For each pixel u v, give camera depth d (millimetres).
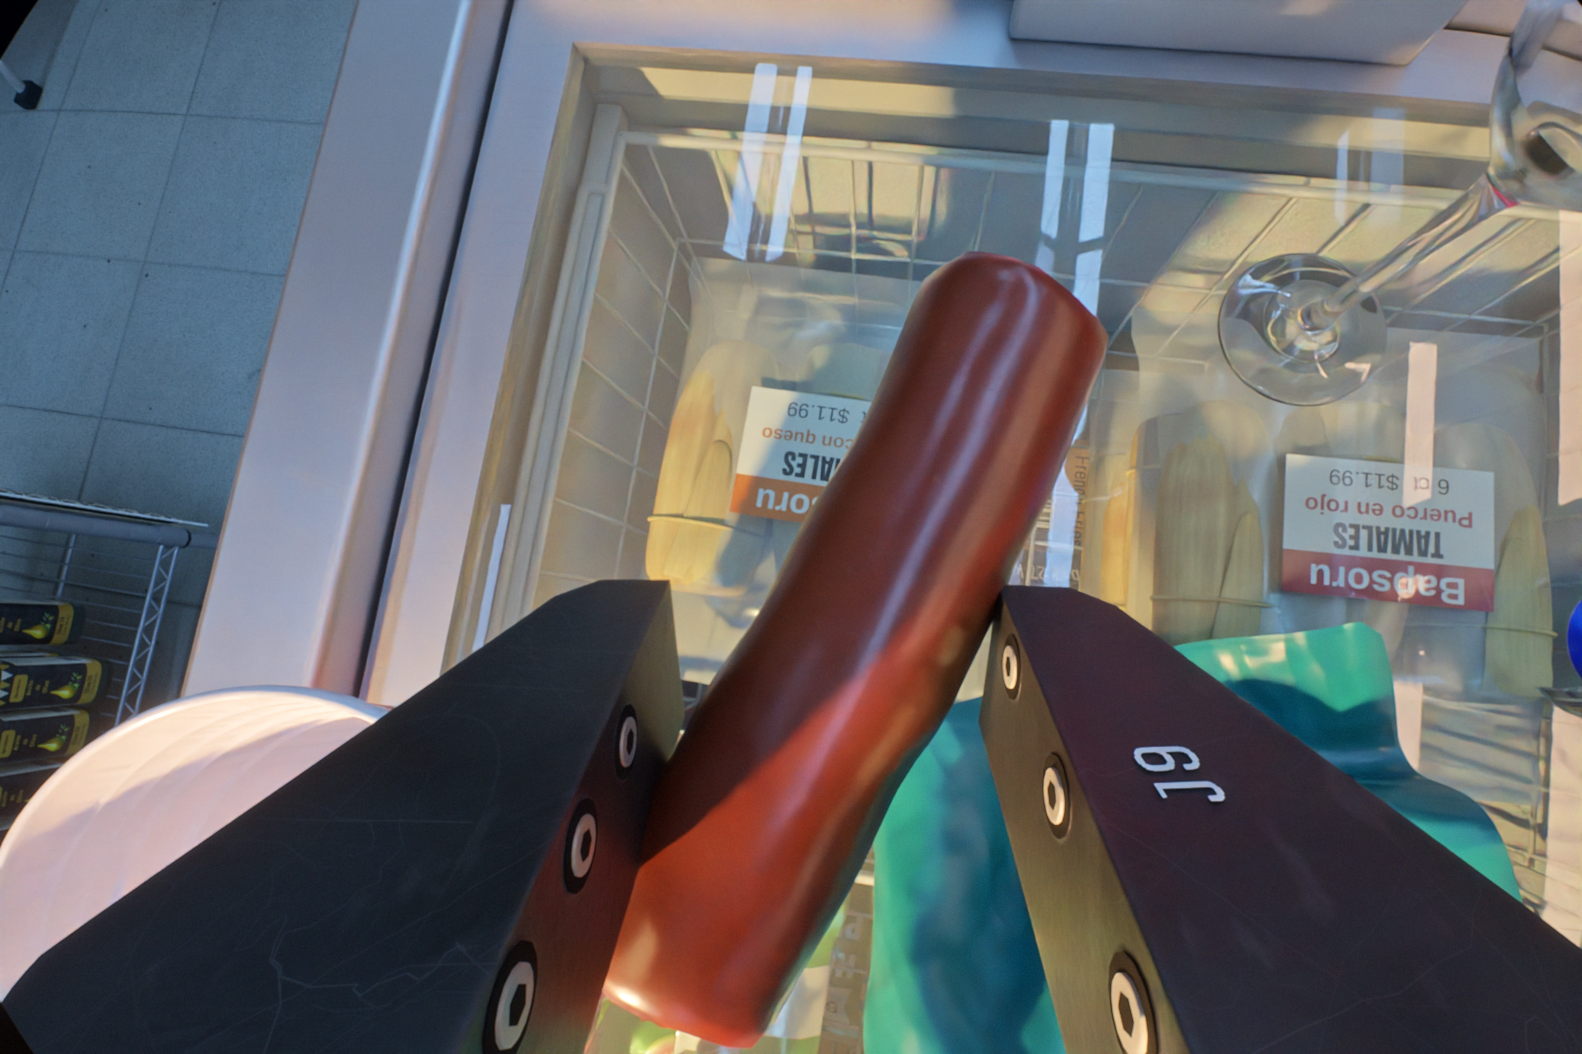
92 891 116
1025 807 80
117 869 119
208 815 130
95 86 1331
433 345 273
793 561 95
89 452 1222
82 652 1172
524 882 54
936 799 197
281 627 239
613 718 73
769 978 80
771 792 82
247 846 57
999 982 177
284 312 256
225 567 244
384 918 51
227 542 245
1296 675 214
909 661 86
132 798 116
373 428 249
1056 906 69
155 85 1316
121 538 956
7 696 850
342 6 1301
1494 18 246
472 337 270
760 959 79
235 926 50
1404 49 245
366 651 259
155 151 1295
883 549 87
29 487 1224
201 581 1170
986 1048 163
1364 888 53
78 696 933
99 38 1347
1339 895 53
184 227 1267
